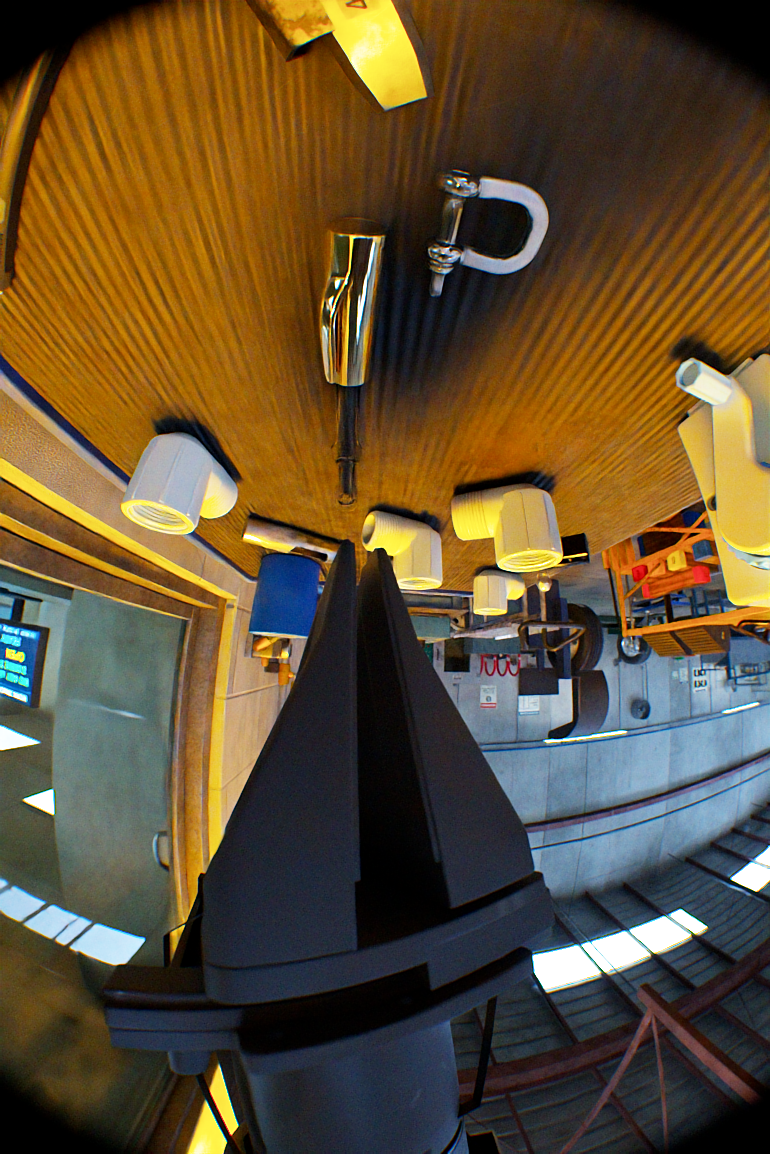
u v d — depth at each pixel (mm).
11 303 52
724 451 80
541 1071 1324
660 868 6042
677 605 3654
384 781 58
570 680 7420
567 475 176
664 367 90
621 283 65
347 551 73
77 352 86
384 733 60
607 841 6291
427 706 56
